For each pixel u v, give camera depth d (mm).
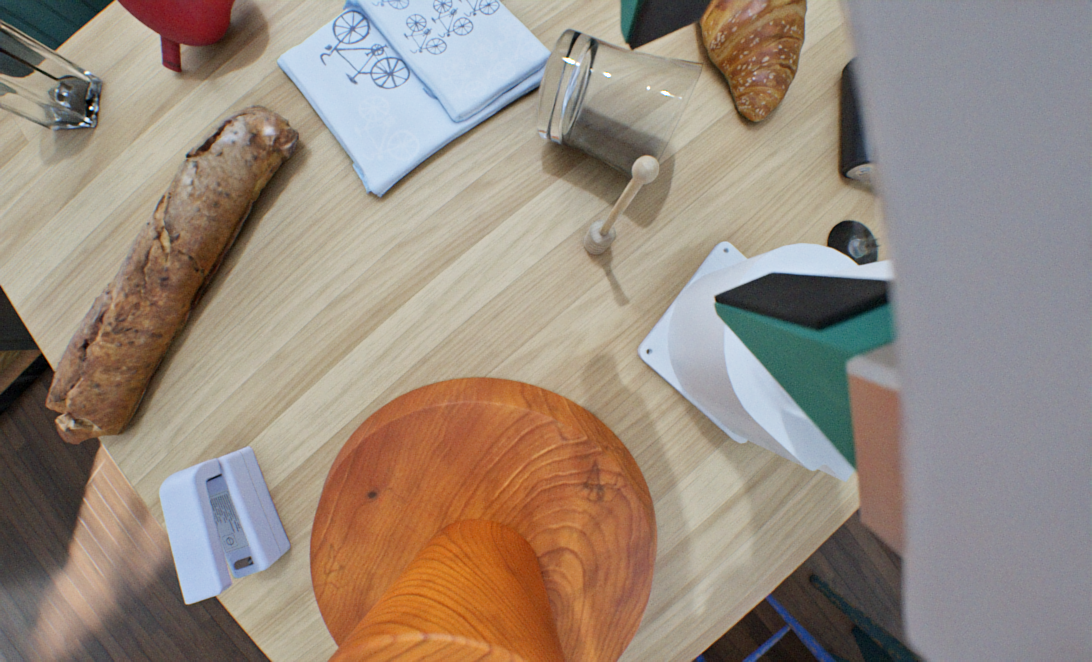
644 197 230
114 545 1024
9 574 1008
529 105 230
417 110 219
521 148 229
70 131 221
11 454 1022
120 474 1033
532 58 213
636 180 126
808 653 1077
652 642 221
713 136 233
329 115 214
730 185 232
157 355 208
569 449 197
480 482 195
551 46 232
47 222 218
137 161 222
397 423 195
